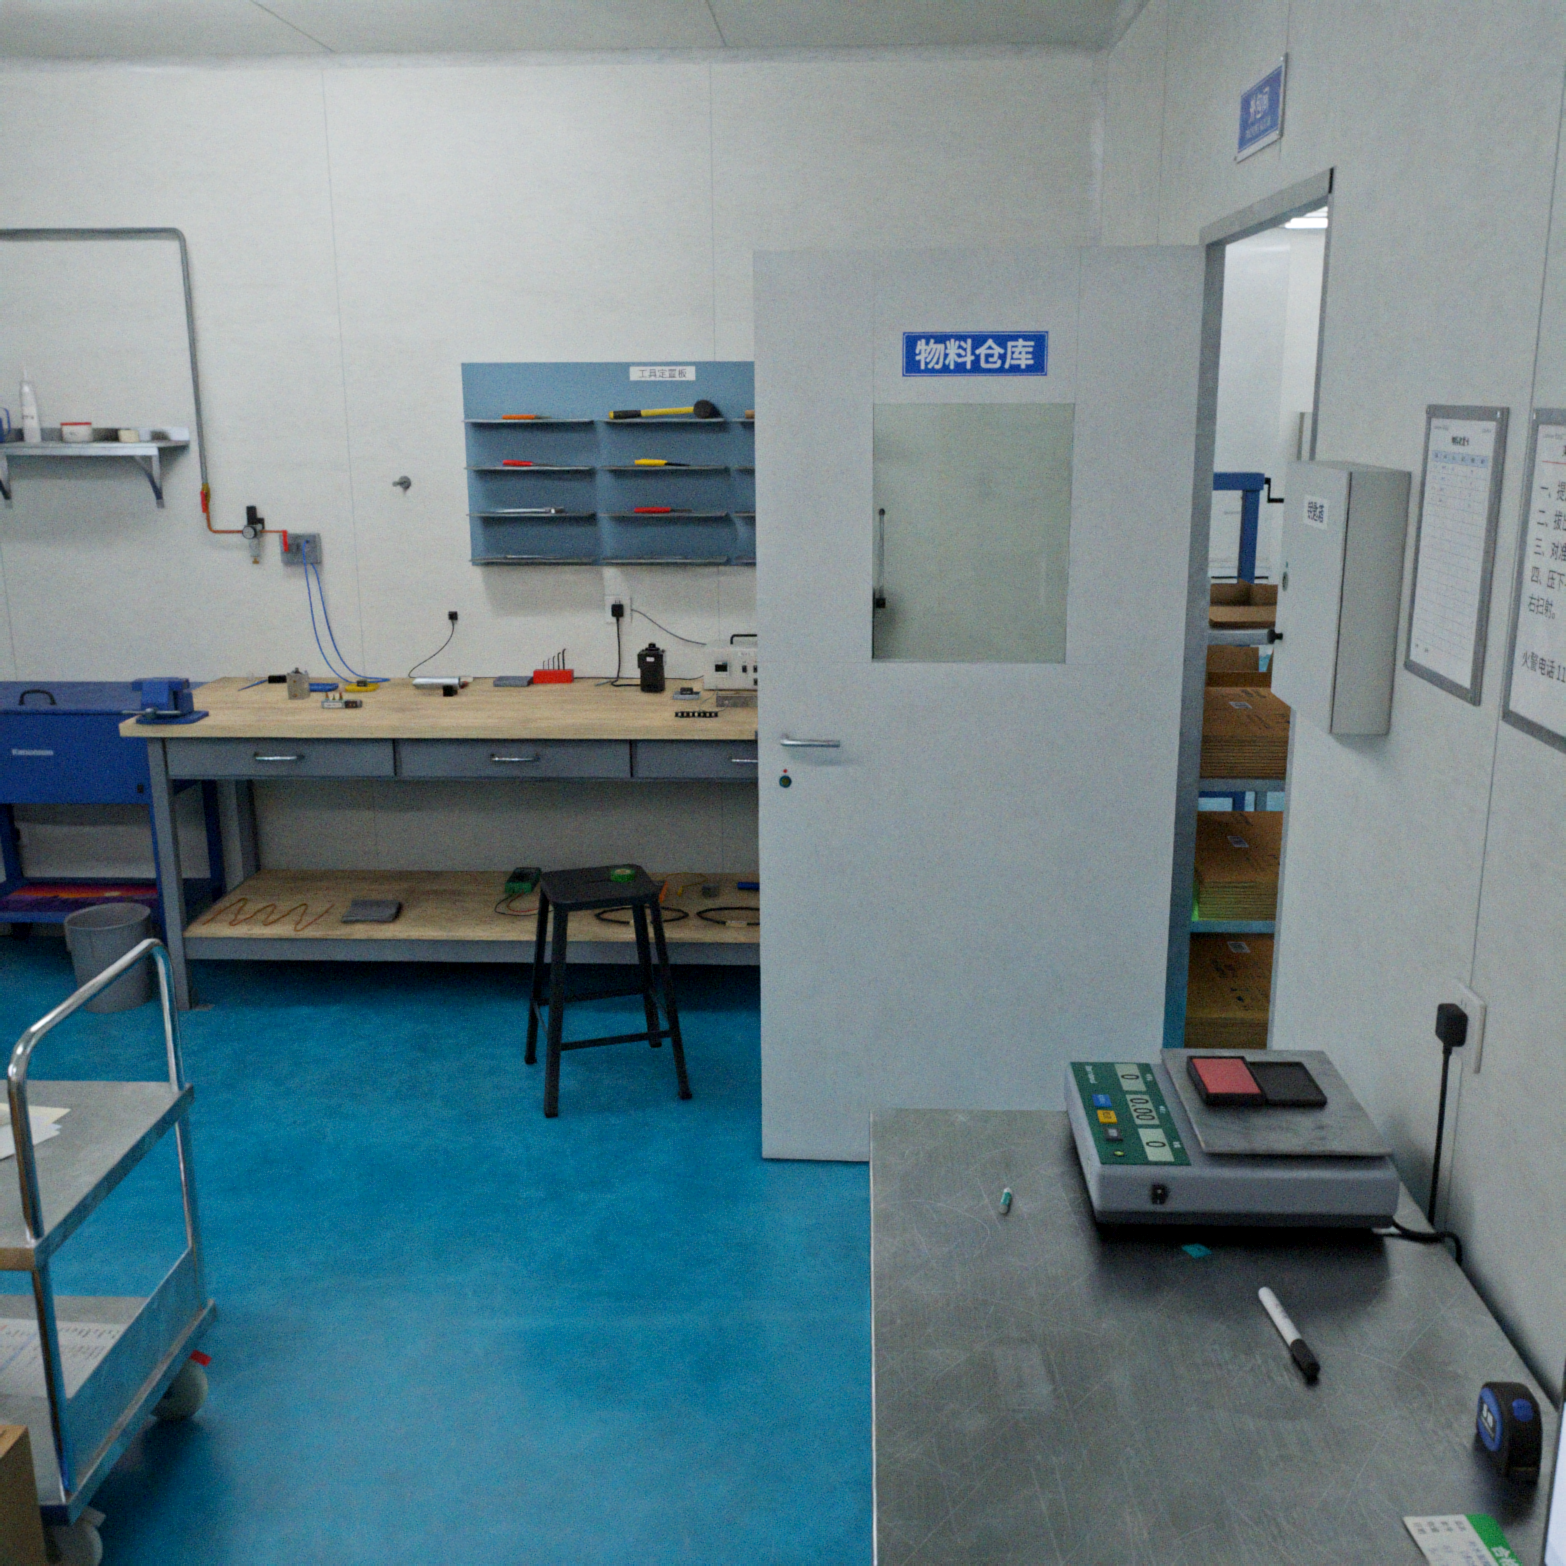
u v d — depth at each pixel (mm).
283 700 4804
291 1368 3018
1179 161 3550
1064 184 4728
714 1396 2928
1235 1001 4163
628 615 5086
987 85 4672
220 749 4547
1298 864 2547
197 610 5153
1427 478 1956
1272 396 10443
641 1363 3028
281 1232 3503
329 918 4805
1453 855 1879
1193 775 3575
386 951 4687
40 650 5208
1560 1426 1125
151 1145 2625
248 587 5128
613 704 4719
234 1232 3504
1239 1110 1891
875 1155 2017
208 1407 2904
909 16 4277
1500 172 1752
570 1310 3202
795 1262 3373
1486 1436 1447
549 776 4524
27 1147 2243
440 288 4878
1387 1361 1588
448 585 5098
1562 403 1593
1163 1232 1831
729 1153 3853
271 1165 3805
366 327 4915
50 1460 2454
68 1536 2437
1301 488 2245
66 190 4856
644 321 4875
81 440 4883
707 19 4300
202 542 5099
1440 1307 1680
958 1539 1346
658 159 4761
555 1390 2948
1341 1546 1336
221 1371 3010
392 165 4798
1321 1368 1577
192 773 4568
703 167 4760
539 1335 3119
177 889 4661
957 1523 1365
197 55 4722
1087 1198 1908
